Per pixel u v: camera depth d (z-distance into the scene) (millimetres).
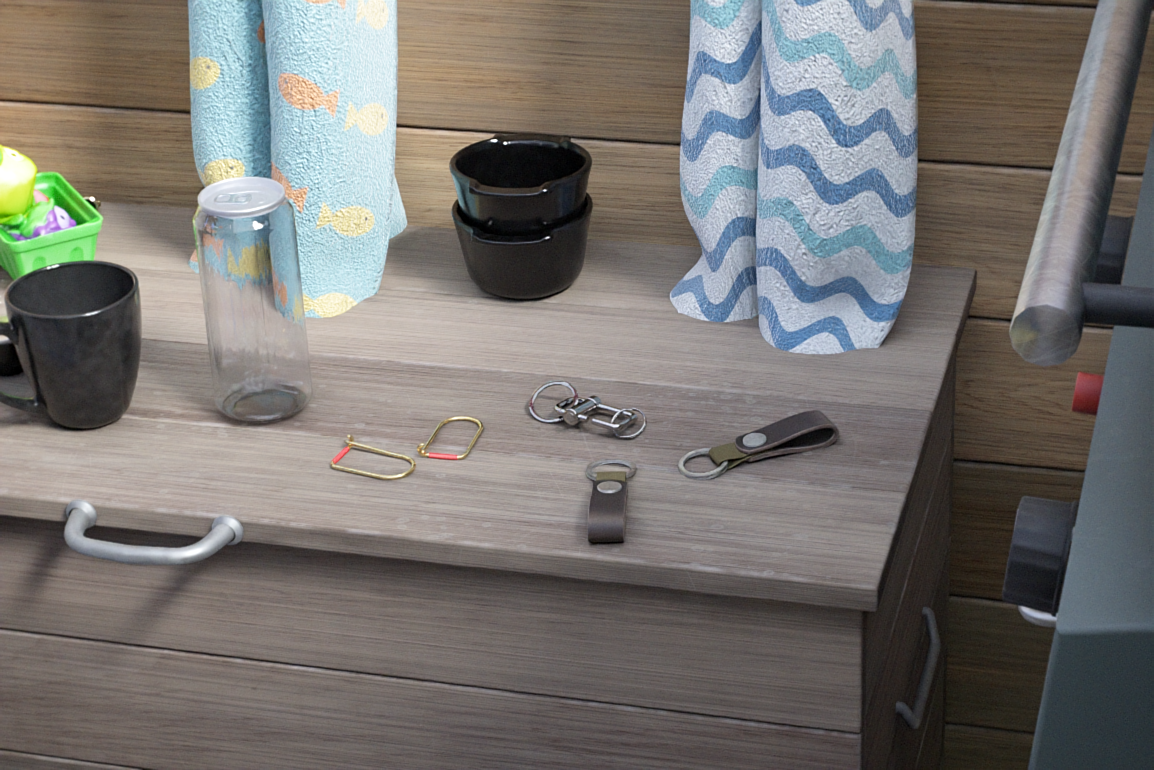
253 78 1839
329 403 1729
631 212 1969
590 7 1899
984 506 2007
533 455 1655
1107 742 915
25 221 1888
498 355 1781
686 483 1614
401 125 1988
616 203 1969
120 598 1681
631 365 1760
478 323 1827
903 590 1721
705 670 1583
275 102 1809
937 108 1863
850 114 1703
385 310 1852
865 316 1773
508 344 1796
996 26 1823
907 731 1810
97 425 1704
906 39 1735
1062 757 923
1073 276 948
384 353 1791
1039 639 2050
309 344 1808
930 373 1731
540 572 1557
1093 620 899
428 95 1968
